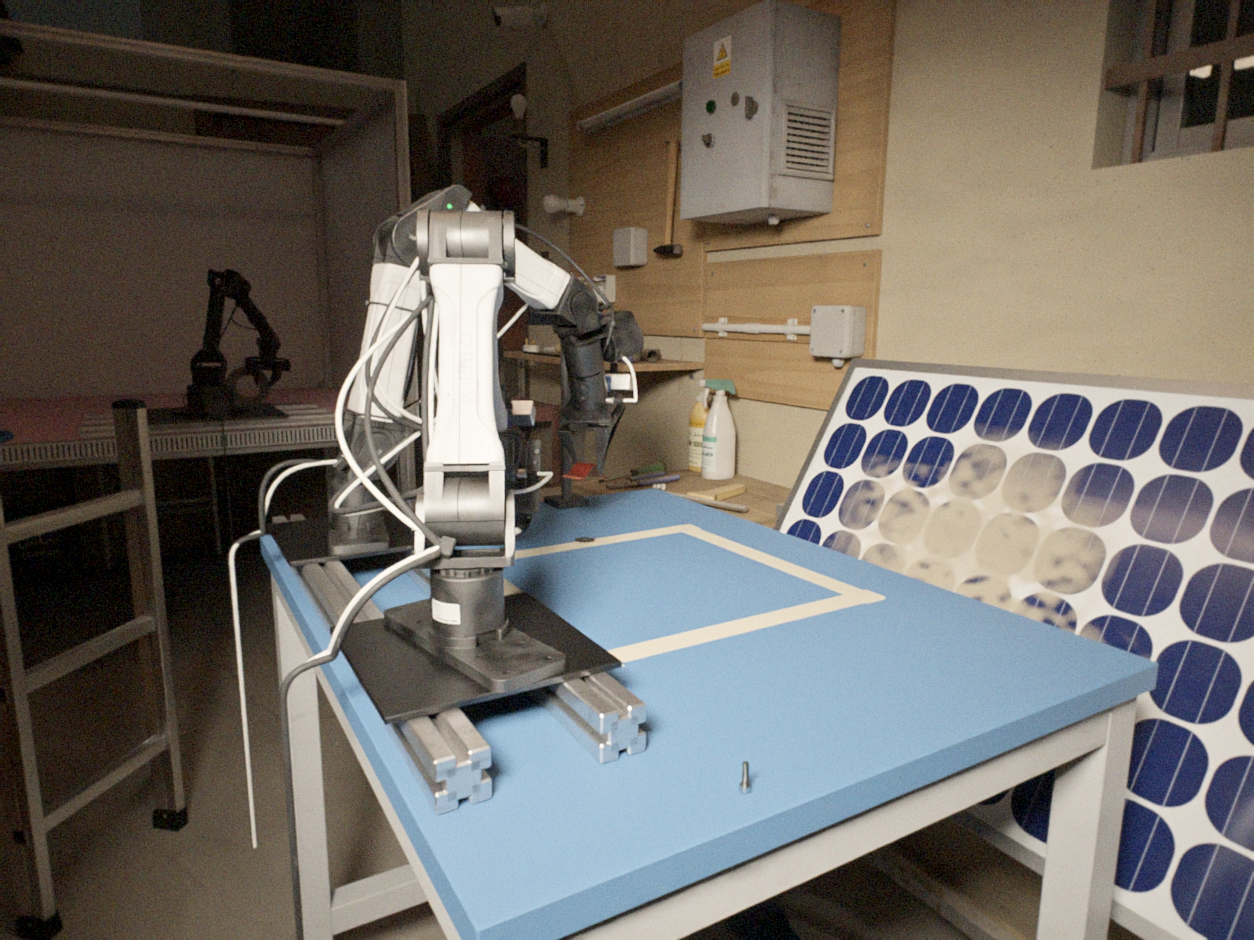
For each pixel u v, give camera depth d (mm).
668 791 575
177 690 2535
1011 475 1228
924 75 1584
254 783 2042
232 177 3393
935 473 1333
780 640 841
